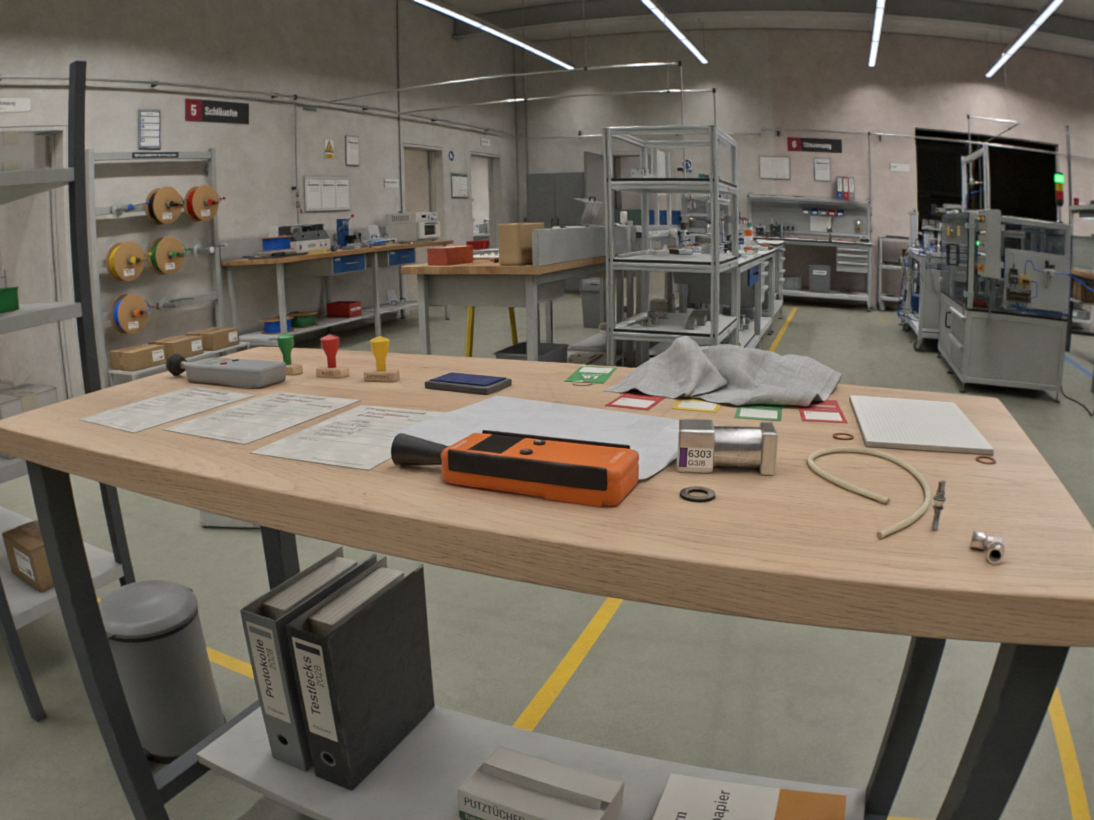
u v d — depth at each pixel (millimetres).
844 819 927
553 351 4125
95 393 1074
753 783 1111
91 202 4813
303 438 799
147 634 1382
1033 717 430
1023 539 464
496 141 10780
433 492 636
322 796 1128
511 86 11066
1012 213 13001
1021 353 4358
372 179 8150
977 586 409
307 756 1191
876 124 8940
